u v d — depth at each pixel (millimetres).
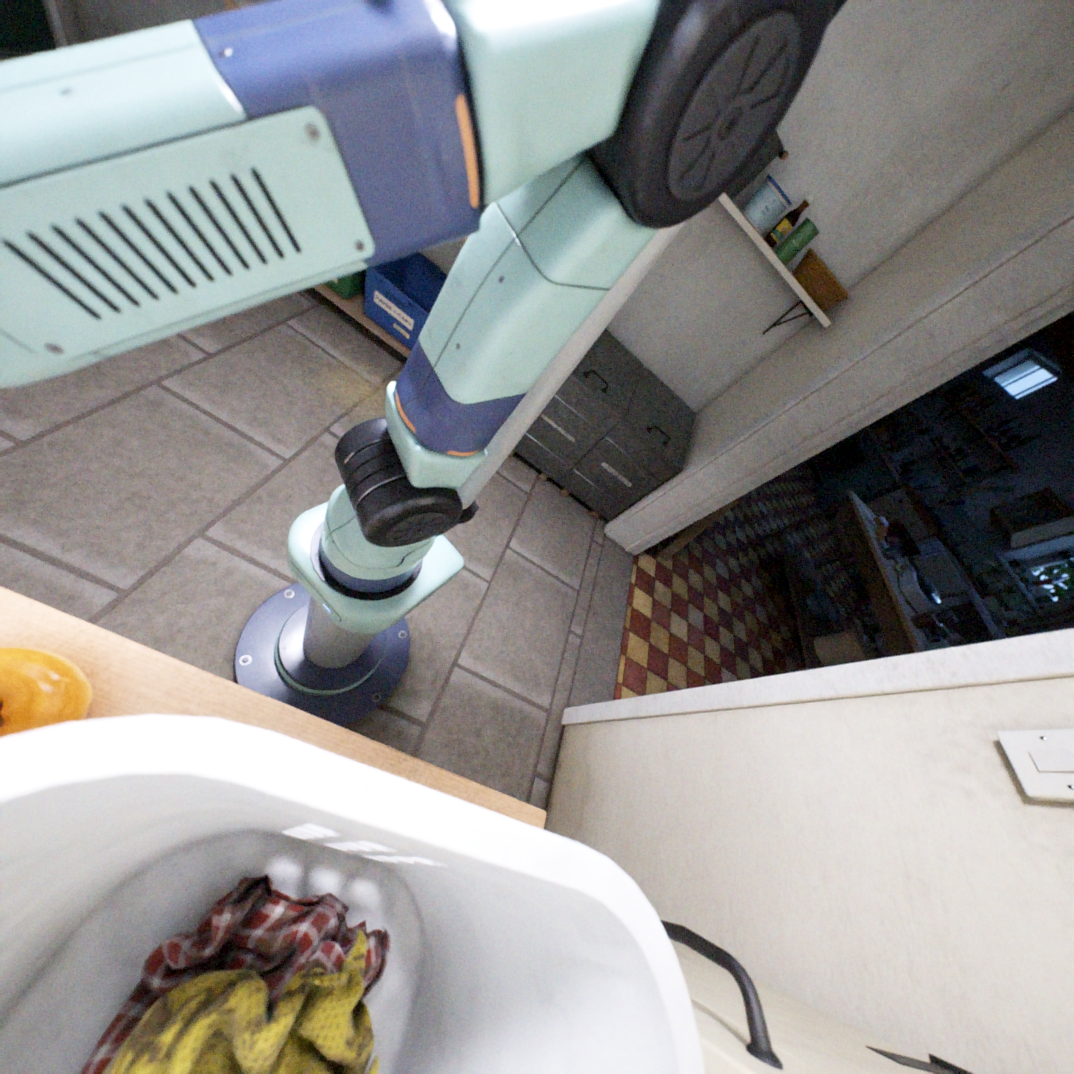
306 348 1610
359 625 539
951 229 1213
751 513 3628
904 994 503
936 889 528
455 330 260
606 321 383
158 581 1009
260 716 333
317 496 1351
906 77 1119
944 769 584
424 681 1274
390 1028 291
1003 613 3216
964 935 490
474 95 132
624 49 139
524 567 1743
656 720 1112
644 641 1973
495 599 1577
